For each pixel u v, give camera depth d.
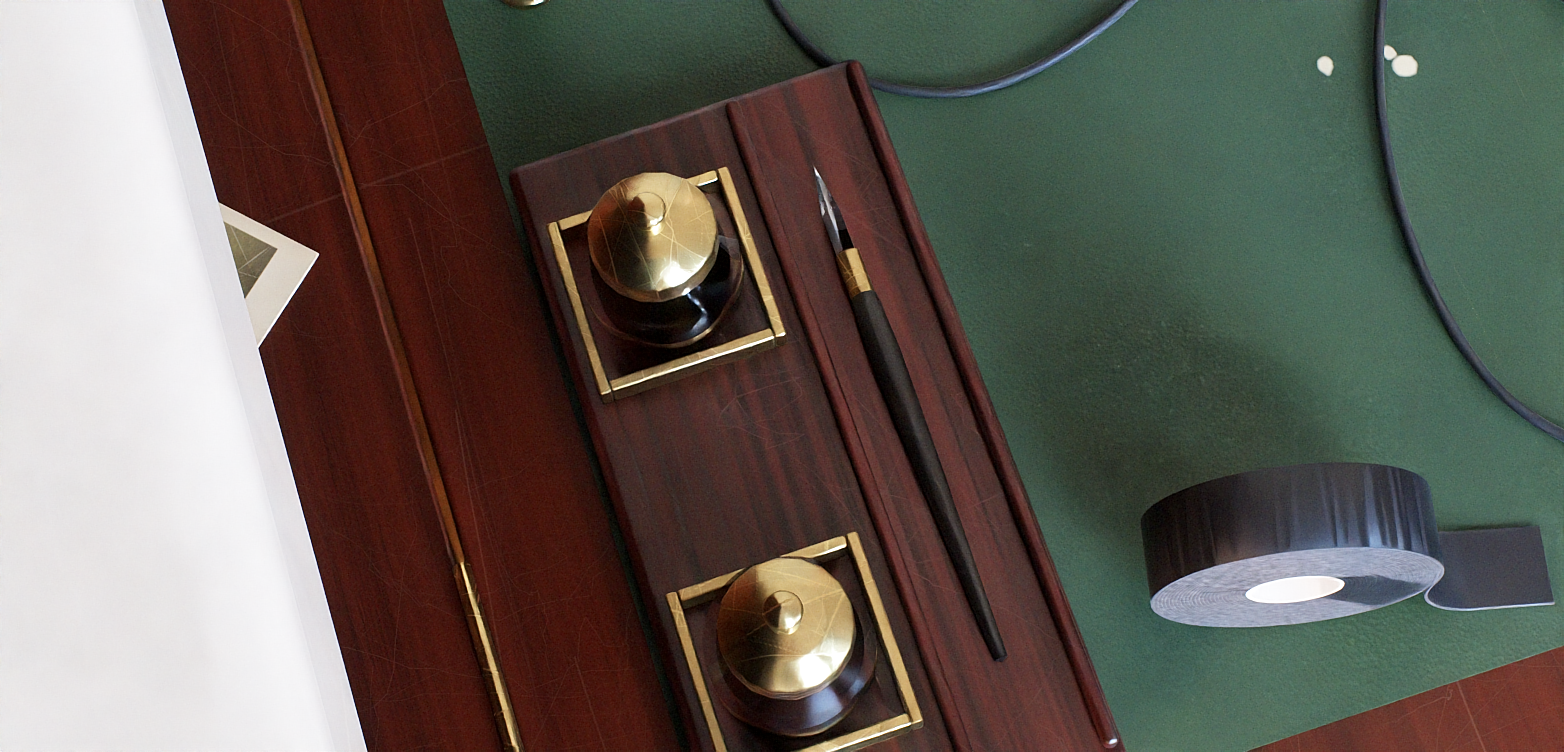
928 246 0.795
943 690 0.745
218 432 0.163
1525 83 0.829
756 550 0.771
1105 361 0.805
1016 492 0.764
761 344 0.785
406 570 0.797
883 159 0.806
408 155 0.847
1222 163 0.826
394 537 0.801
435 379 0.818
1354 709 0.761
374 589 0.795
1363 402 0.794
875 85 0.840
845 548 0.760
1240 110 0.832
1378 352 0.800
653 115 0.845
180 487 0.160
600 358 0.785
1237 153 0.827
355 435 0.813
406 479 0.807
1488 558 0.773
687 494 0.778
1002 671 0.753
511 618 0.789
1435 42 0.836
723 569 0.769
